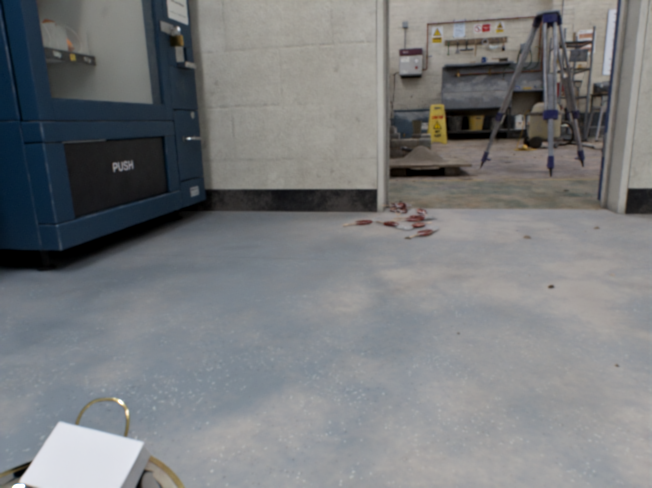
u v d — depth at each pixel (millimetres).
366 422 618
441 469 531
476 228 1695
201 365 778
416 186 2826
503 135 9325
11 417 652
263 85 2022
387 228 1737
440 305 1000
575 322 898
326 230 1734
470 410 637
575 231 1607
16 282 1239
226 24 1994
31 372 772
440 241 1528
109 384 729
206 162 2153
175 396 691
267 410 650
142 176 1629
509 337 845
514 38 8898
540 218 1830
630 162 1819
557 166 3720
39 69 1175
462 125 9431
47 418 647
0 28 1145
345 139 2007
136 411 657
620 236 1523
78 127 1310
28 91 1168
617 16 1957
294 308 1008
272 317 964
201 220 1990
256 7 1954
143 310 1022
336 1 1889
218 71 2046
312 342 848
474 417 621
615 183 1889
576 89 8892
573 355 775
